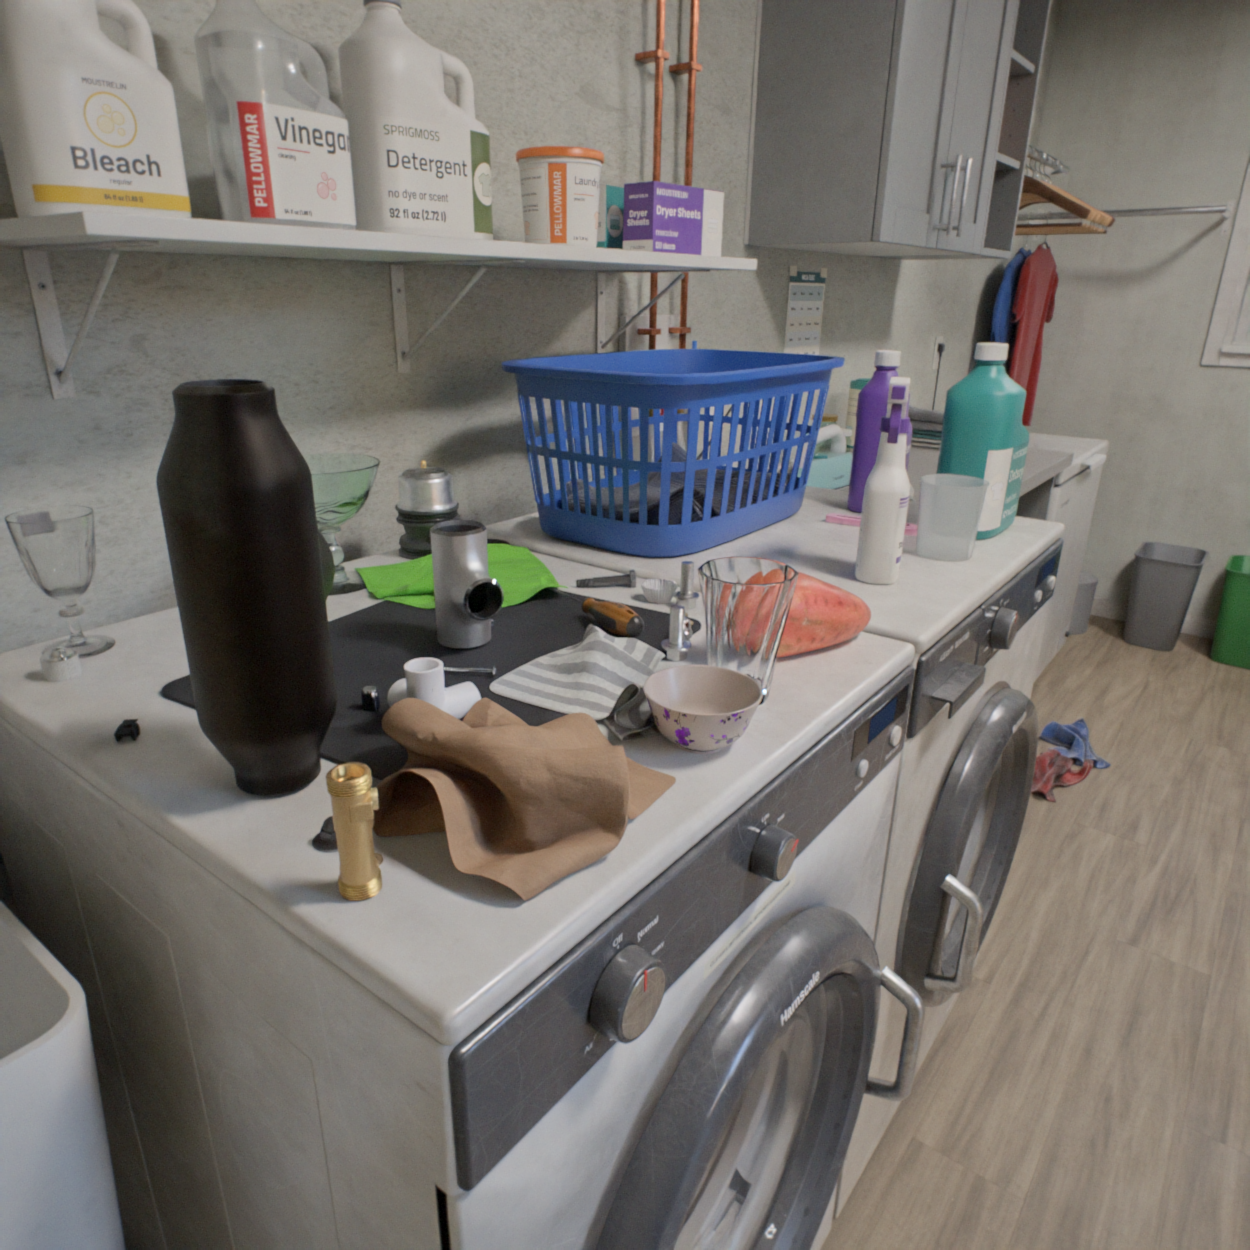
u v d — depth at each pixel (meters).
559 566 1.215
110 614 1.096
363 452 1.339
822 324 2.446
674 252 1.418
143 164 0.857
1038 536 1.395
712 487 1.239
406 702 0.684
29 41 0.773
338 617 1.016
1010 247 2.562
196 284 1.088
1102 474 3.786
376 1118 0.539
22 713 0.782
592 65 1.533
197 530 0.557
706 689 0.768
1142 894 2.102
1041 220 3.664
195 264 1.082
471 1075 0.477
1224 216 3.203
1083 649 3.567
